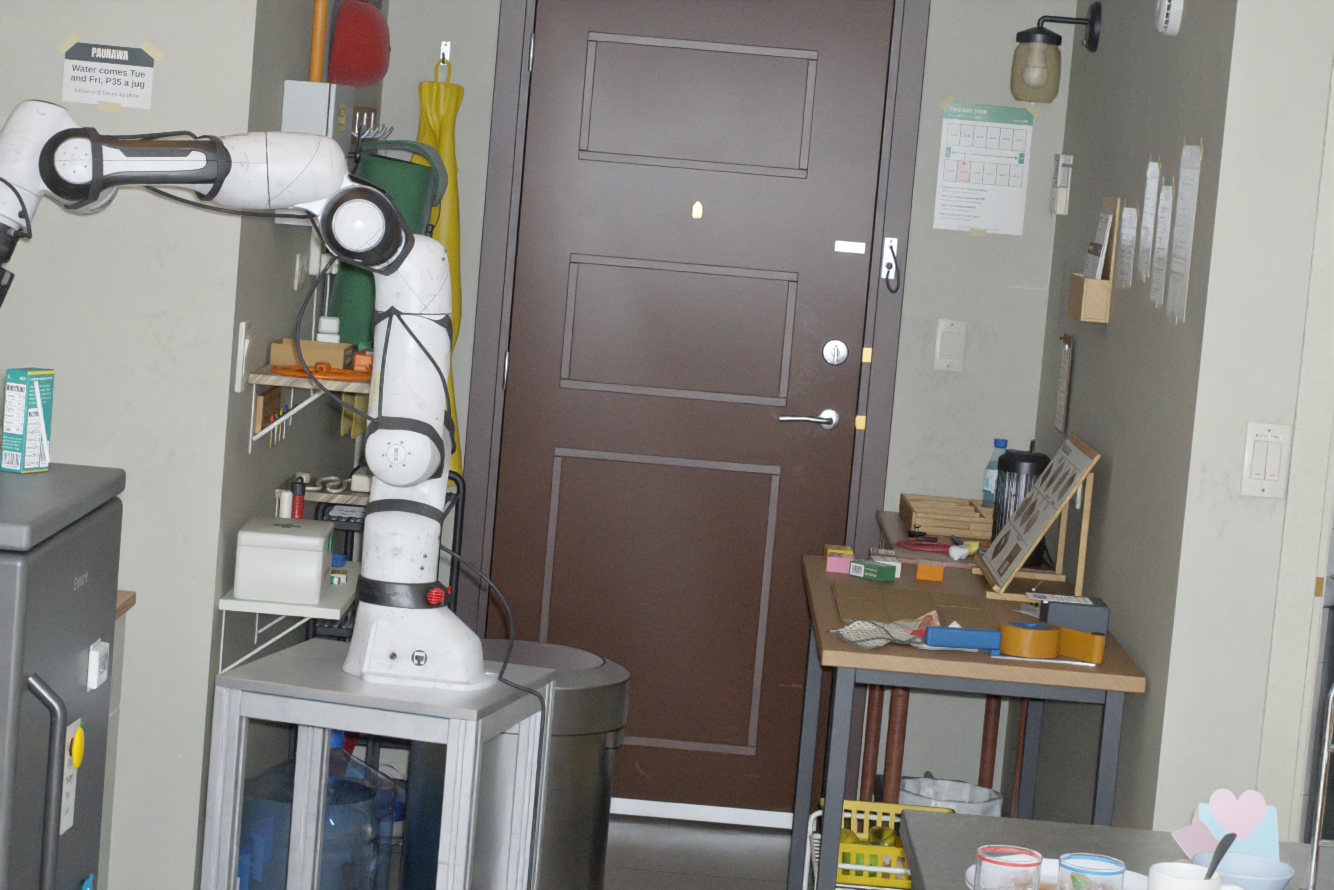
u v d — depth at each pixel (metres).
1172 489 5.257
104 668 3.673
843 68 7.325
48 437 3.681
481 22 7.327
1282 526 5.105
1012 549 6.186
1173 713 5.138
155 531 5.335
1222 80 5.105
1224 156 5.048
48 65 5.259
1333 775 6.722
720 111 7.339
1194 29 5.454
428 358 4.466
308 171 4.424
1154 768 5.193
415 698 4.375
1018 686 5.333
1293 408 5.086
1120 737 5.335
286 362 5.732
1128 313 5.977
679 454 7.420
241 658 5.485
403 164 6.474
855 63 7.324
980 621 5.717
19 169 4.396
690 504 7.432
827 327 7.385
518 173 7.358
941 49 7.318
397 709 4.356
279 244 5.787
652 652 7.468
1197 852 3.825
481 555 7.439
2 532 3.245
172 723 5.367
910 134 7.326
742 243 7.369
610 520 7.438
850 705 5.336
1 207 4.383
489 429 7.409
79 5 5.249
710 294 7.382
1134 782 5.397
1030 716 6.457
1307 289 5.067
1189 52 5.489
